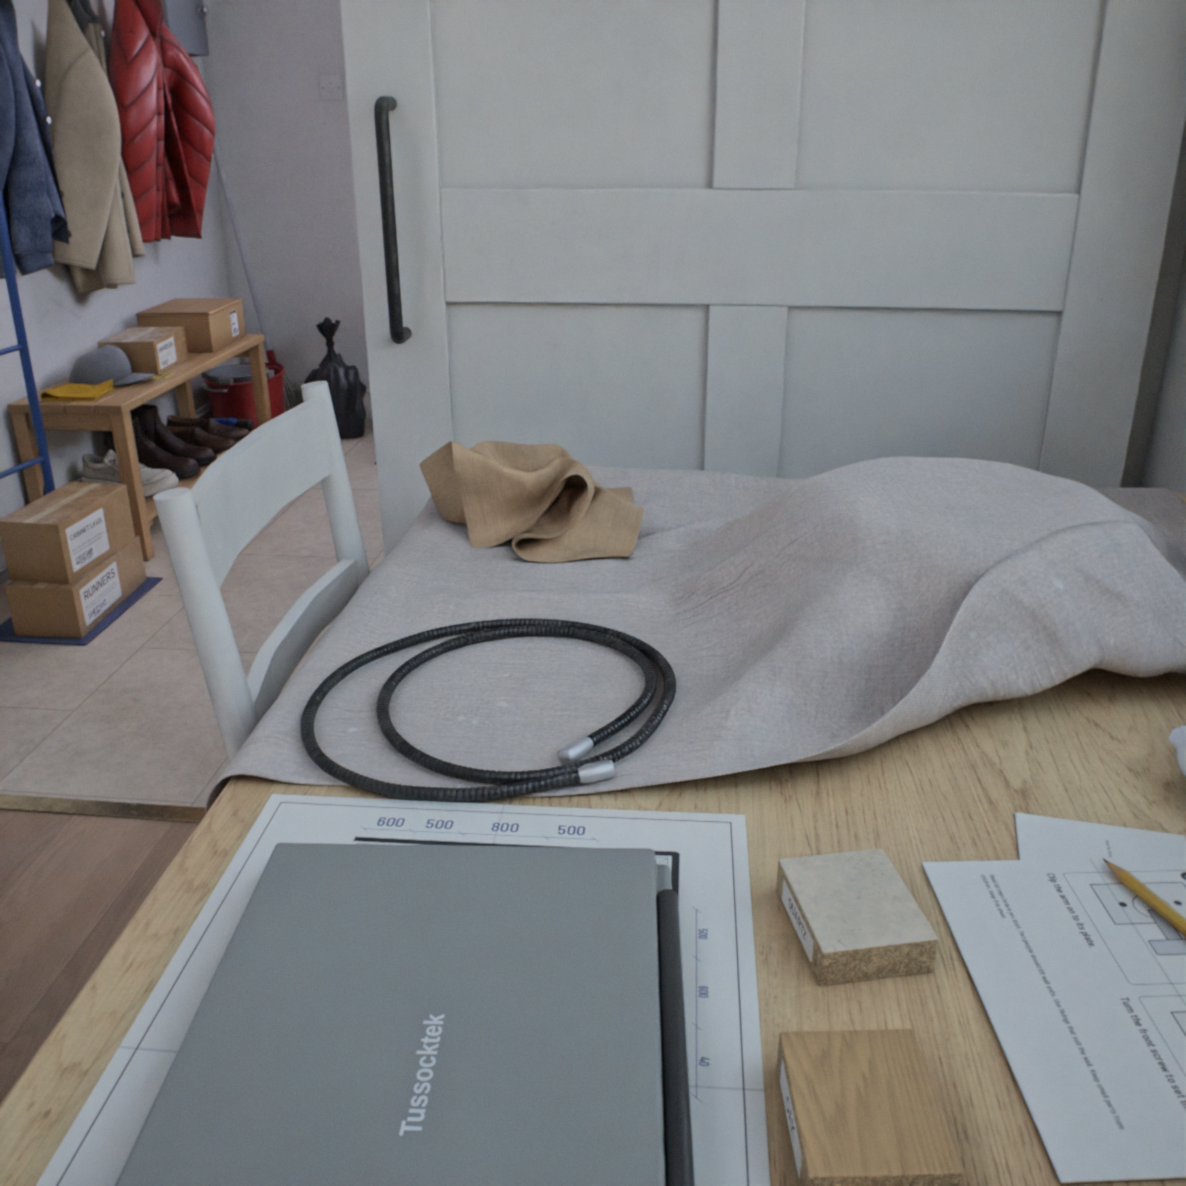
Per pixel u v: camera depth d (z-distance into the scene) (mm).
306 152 4100
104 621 2695
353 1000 500
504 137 1346
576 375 1456
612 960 524
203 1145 427
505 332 1442
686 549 1074
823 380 1428
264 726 761
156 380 3151
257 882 614
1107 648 768
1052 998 527
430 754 736
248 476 927
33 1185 435
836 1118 441
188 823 1934
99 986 539
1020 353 1389
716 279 1380
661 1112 444
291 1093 451
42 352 3097
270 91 4025
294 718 770
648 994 503
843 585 811
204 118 3553
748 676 779
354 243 4219
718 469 1478
